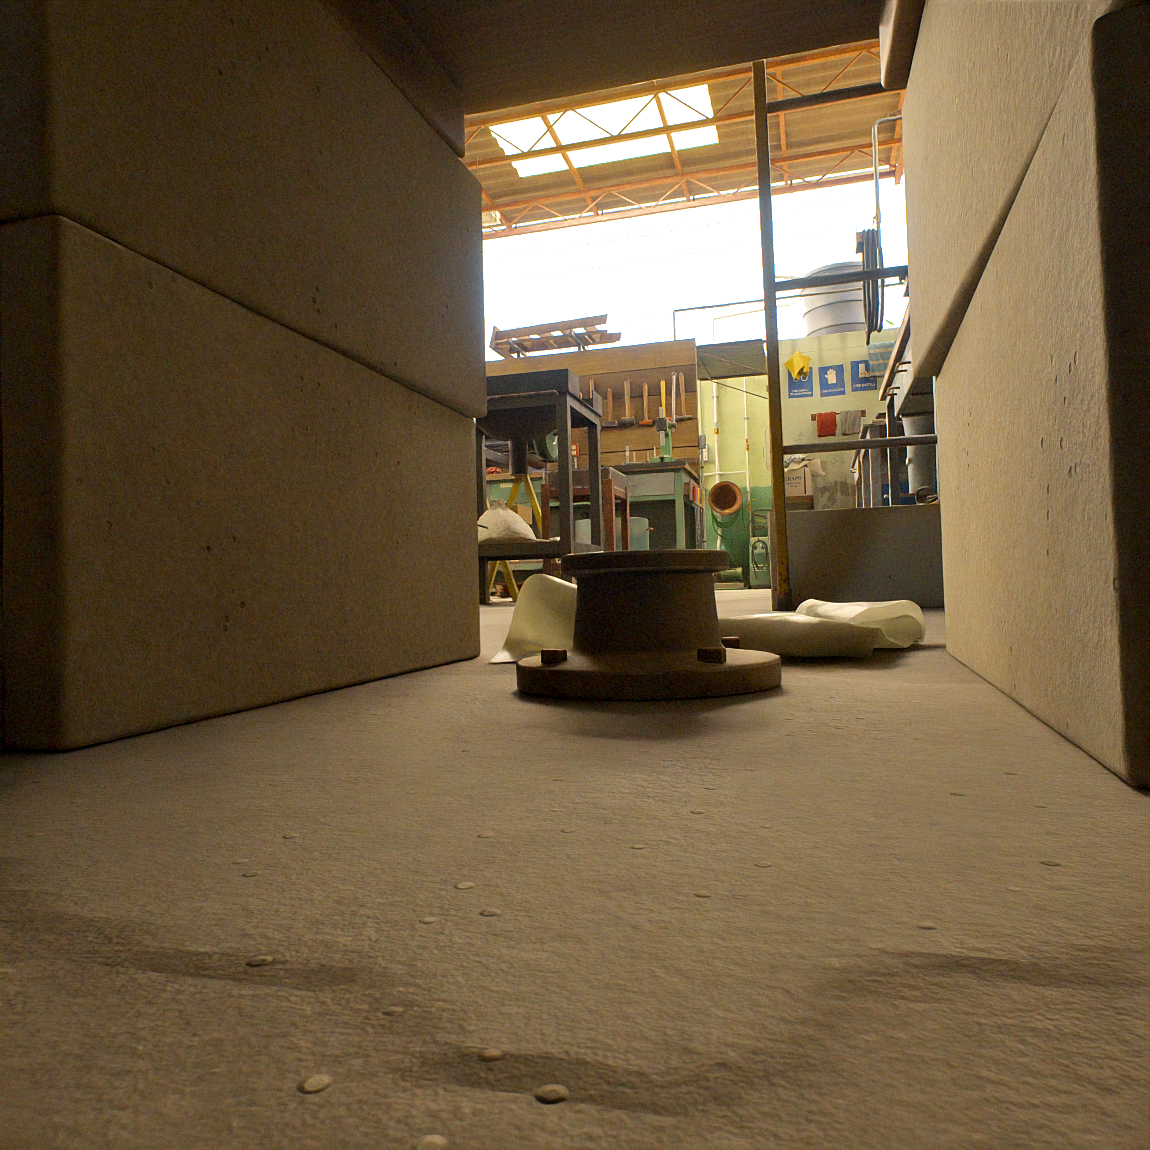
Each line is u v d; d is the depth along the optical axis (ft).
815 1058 0.297
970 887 0.457
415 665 1.794
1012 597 1.079
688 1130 0.260
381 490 1.674
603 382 20.889
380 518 1.666
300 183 1.415
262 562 1.296
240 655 1.238
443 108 1.953
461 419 2.088
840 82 24.159
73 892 0.489
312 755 0.890
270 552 1.316
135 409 1.057
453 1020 0.330
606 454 20.830
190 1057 0.309
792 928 0.409
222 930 0.427
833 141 27.137
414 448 1.826
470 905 0.451
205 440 1.180
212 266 1.203
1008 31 0.976
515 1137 0.259
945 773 0.726
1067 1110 0.264
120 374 1.036
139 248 1.080
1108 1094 0.272
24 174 0.959
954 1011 0.327
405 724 1.084
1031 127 0.898
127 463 1.041
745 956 0.380
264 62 1.334
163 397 1.105
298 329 1.413
